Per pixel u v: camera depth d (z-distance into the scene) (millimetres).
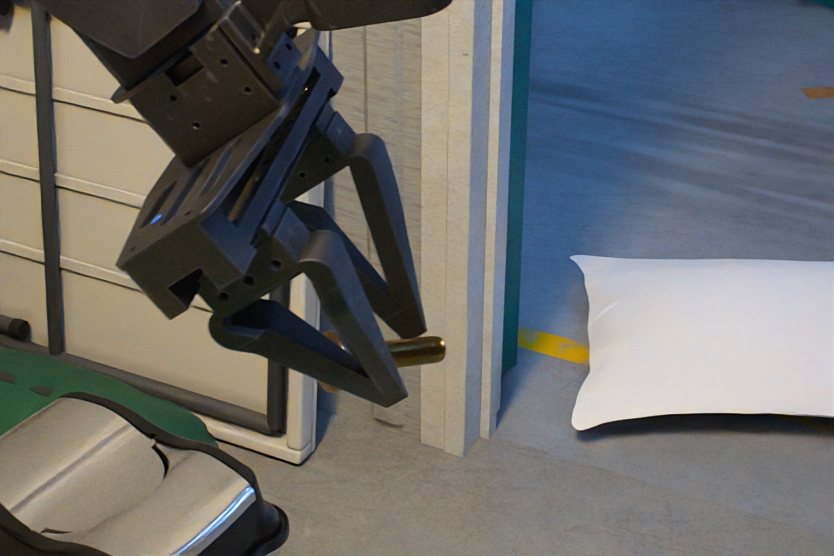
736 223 2442
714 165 2615
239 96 495
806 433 1972
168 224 465
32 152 1951
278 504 1851
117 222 1931
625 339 1997
